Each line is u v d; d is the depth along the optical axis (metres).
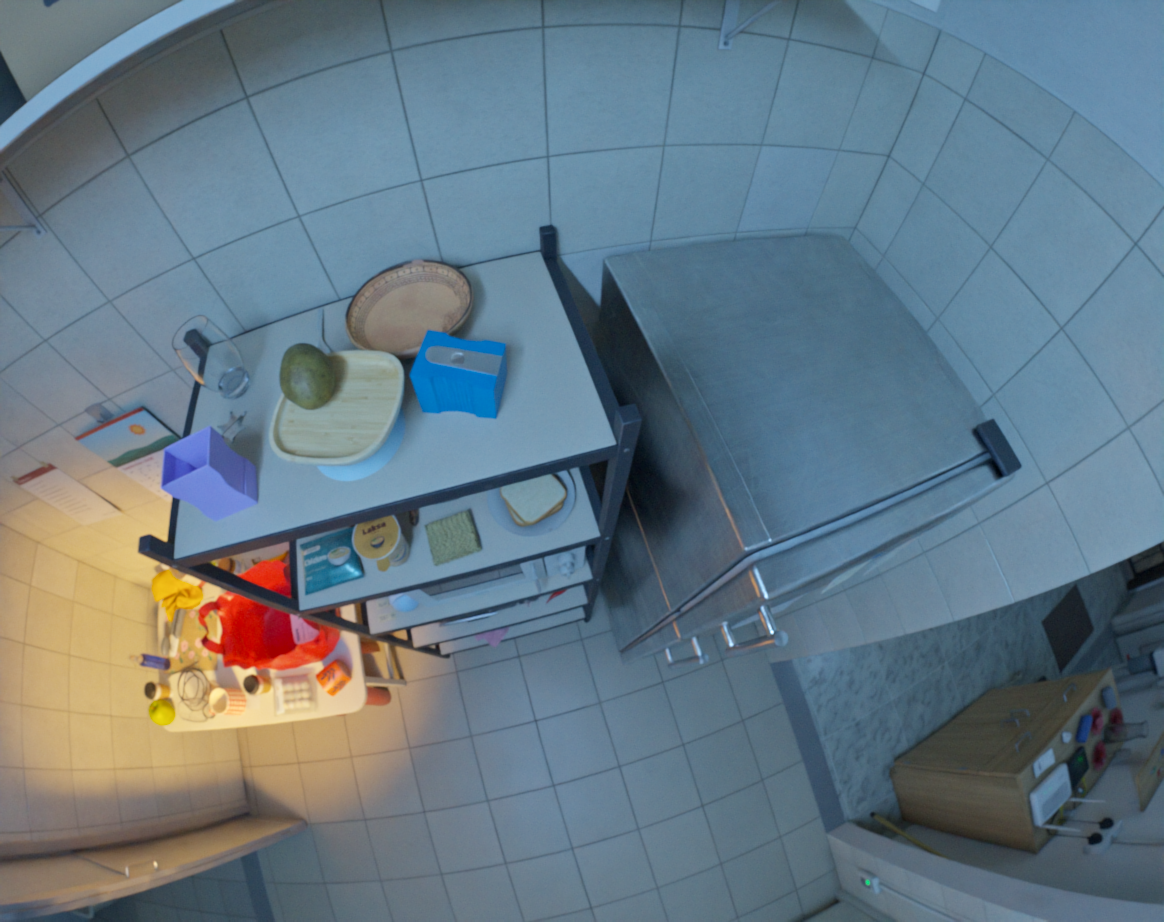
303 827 1.472
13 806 0.466
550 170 0.629
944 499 0.531
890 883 1.012
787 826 1.517
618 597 1.525
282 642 1.253
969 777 1.085
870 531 0.513
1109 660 1.613
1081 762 0.790
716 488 0.547
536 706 1.826
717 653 1.918
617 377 0.868
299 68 0.382
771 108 0.591
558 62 0.479
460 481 0.539
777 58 0.507
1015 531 0.637
